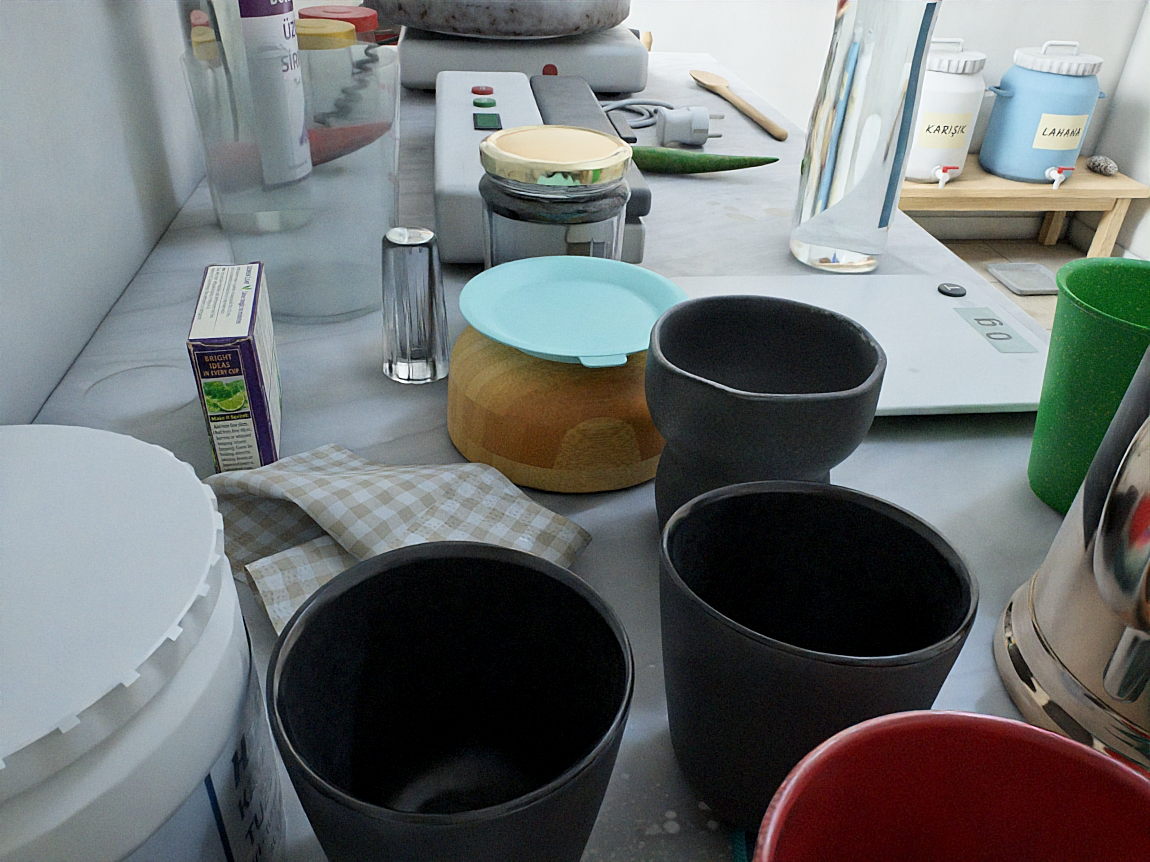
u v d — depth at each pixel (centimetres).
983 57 260.3
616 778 29.3
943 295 58.9
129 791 17.6
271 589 33.5
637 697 32.2
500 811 18.7
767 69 281.5
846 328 36.6
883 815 21.0
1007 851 20.9
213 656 19.8
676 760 30.0
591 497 41.9
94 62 54.9
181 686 18.7
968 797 20.7
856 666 21.9
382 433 45.6
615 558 38.4
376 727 26.4
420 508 36.2
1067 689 30.6
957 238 320.6
